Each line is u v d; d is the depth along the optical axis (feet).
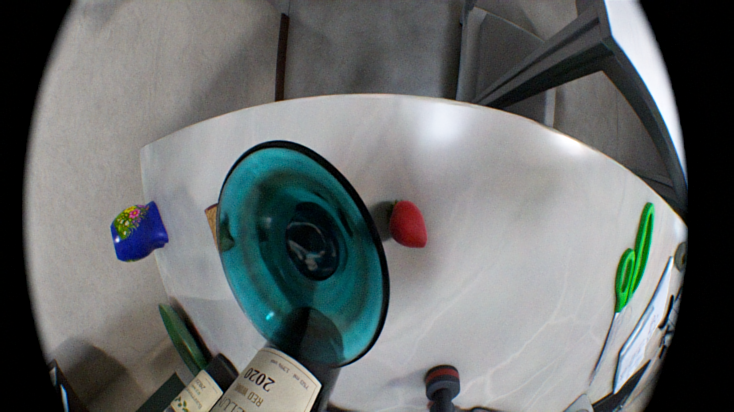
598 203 0.246
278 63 3.270
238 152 0.543
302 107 0.449
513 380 0.431
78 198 0.482
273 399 0.309
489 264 0.395
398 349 0.527
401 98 0.381
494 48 1.737
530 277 0.363
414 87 2.915
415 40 2.697
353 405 0.671
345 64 3.147
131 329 1.051
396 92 3.024
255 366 0.372
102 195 0.792
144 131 1.226
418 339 0.498
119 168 0.979
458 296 0.436
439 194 0.401
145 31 0.828
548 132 0.283
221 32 1.895
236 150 0.544
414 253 0.448
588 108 1.701
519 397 0.435
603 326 0.260
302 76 3.425
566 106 1.962
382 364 0.560
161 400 0.845
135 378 0.838
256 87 2.910
